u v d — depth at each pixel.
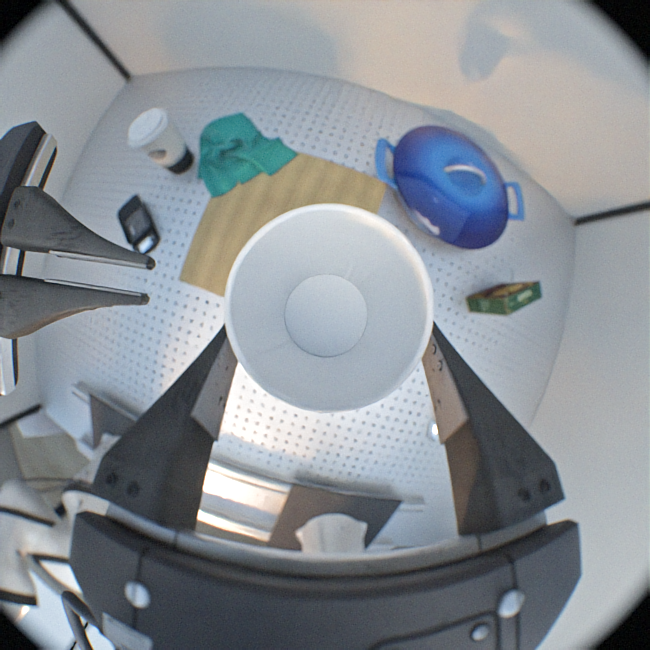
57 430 0.611
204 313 0.483
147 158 0.431
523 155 0.400
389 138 0.447
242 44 0.315
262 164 0.431
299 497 0.481
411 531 0.566
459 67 0.255
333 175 0.452
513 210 0.472
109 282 0.459
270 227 0.087
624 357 0.270
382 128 0.443
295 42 0.307
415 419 0.517
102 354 0.476
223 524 0.497
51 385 0.479
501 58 0.176
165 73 0.387
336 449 0.518
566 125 0.218
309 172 0.450
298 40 0.300
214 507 0.526
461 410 0.061
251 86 0.416
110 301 0.072
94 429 0.450
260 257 0.099
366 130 0.448
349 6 0.183
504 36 0.123
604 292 0.362
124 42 0.206
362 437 0.517
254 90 0.419
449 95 0.349
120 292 0.074
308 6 0.195
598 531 0.149
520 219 0.395
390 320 0.124
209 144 0.415
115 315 0.468
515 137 0.361
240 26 0.252
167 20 0.184
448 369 0.073
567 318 0.502
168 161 0.373
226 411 0.500
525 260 0.487
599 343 0.363
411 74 0.333
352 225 0.096
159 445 0.051
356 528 0.468
